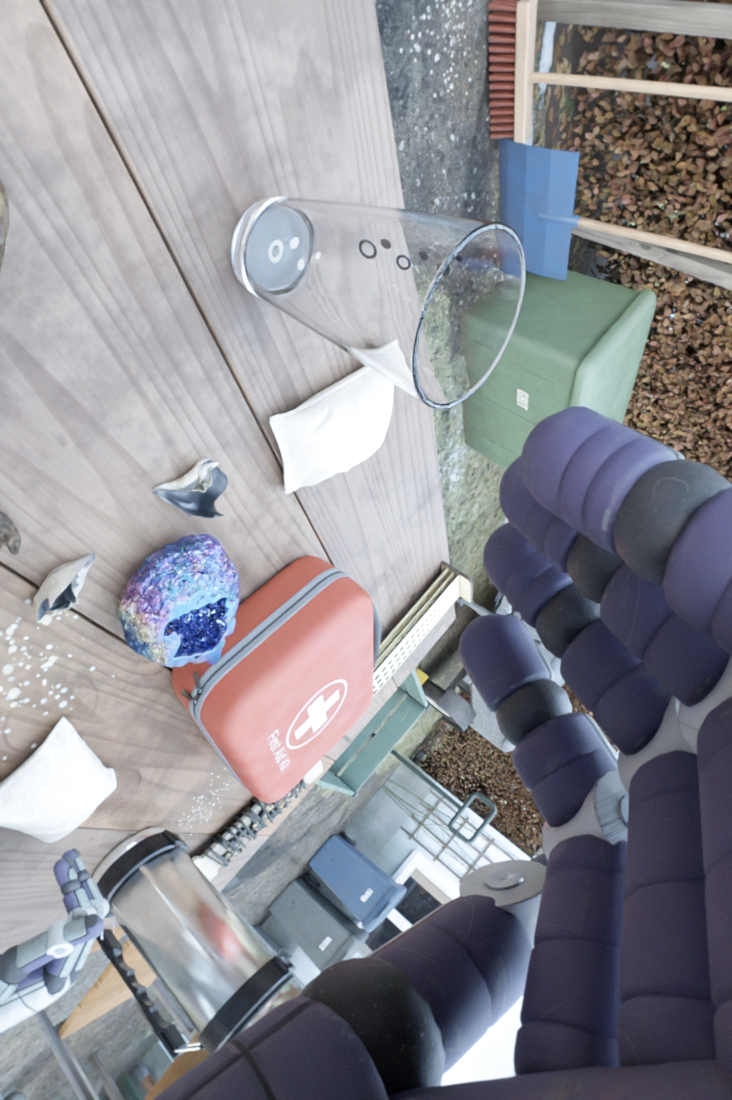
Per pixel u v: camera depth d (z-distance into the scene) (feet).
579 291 5.963
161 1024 1.527
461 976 0.229
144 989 1.614
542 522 0.244
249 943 1.618
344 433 1.317
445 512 9.152
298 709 1.597
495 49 4.094
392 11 3.324
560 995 0.196
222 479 1.192
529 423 6.671
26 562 0.945
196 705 1.370
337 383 1.315
